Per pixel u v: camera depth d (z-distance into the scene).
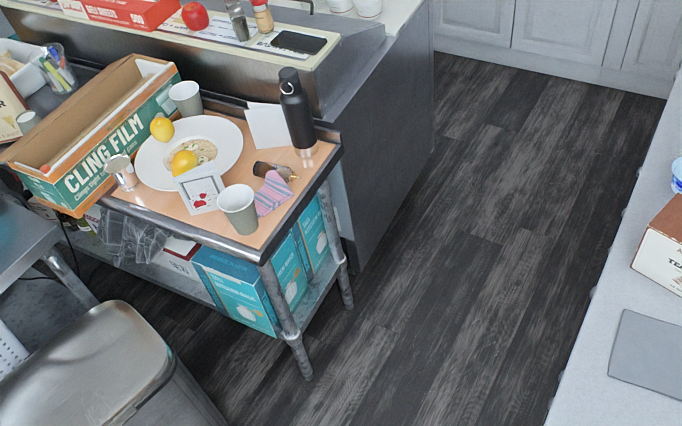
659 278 1.054
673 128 1.327
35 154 1.516
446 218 2.410
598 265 2.164
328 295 2.229
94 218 2.005
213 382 2.049
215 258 1.623
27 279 1.919
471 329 2.055
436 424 1.849
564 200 2.393
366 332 2.100
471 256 2.265
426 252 2.306
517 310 2.082
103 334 1.508
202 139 1.621
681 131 1.317
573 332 1.998
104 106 1.671
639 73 2.675
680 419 0.905
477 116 2.815
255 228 1.389
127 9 1.667
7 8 1.966
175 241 1.878
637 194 1.213
